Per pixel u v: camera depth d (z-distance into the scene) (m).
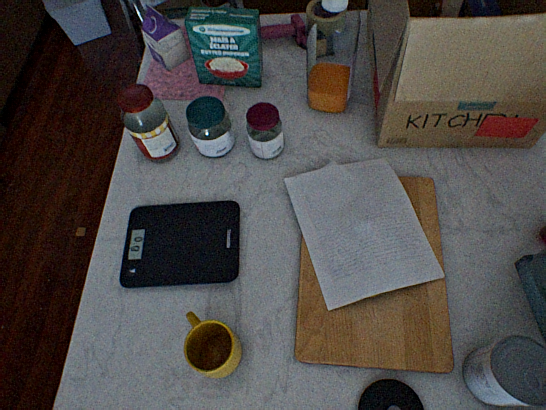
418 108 0.742
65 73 2.377
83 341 0.700
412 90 0.687
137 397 0.651
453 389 0.624
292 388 0.642
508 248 0.728
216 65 0.911
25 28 2.314
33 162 2.067
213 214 0.784
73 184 1.982
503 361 0.536
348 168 0.812
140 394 0.653
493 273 0.708
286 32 0.997
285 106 0.929
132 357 0.682
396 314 0.664
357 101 0.921
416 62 0.640
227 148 0.854
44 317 1.665
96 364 0.680
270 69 0.990
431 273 0.690
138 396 0.651
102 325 0.712
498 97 0.686
